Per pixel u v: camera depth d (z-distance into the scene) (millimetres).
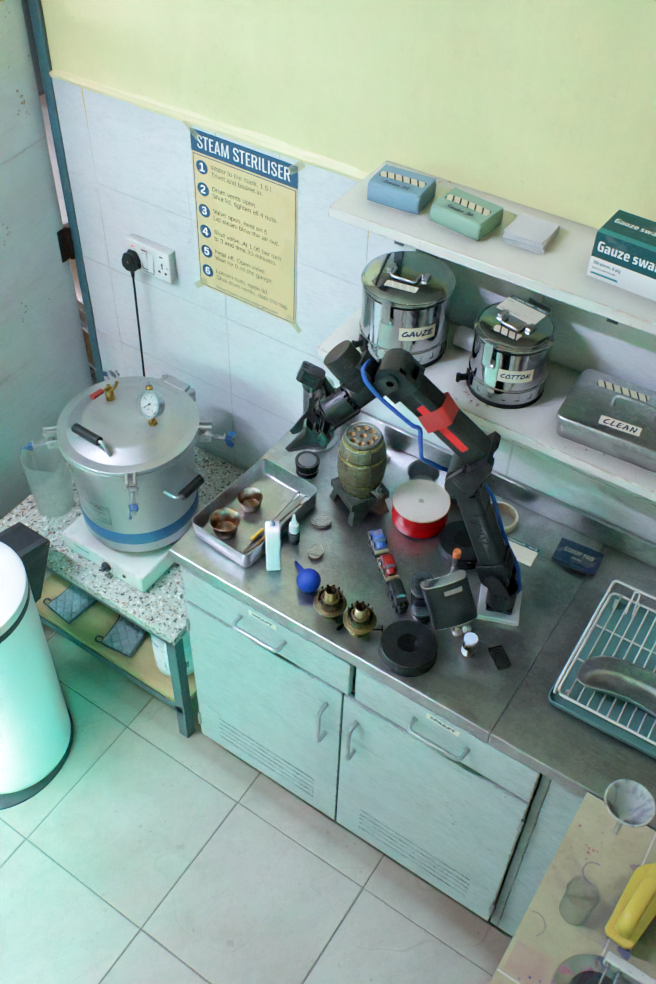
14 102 2395
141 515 2465
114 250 2667
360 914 2504
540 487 2259
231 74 2093
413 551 2214
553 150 1769
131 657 2846
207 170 2283
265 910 2512
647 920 1597
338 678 2120
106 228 2631
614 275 1671
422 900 2528
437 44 1779
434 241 1780
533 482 2263
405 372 1736
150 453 2361
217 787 2746
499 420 1906
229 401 2763
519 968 1582
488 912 2360
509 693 1958
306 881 2563
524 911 2293
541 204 1845
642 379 1929
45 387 2908
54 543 2710
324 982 2393
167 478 2422
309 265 2274
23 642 2397
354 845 2629
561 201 1818
